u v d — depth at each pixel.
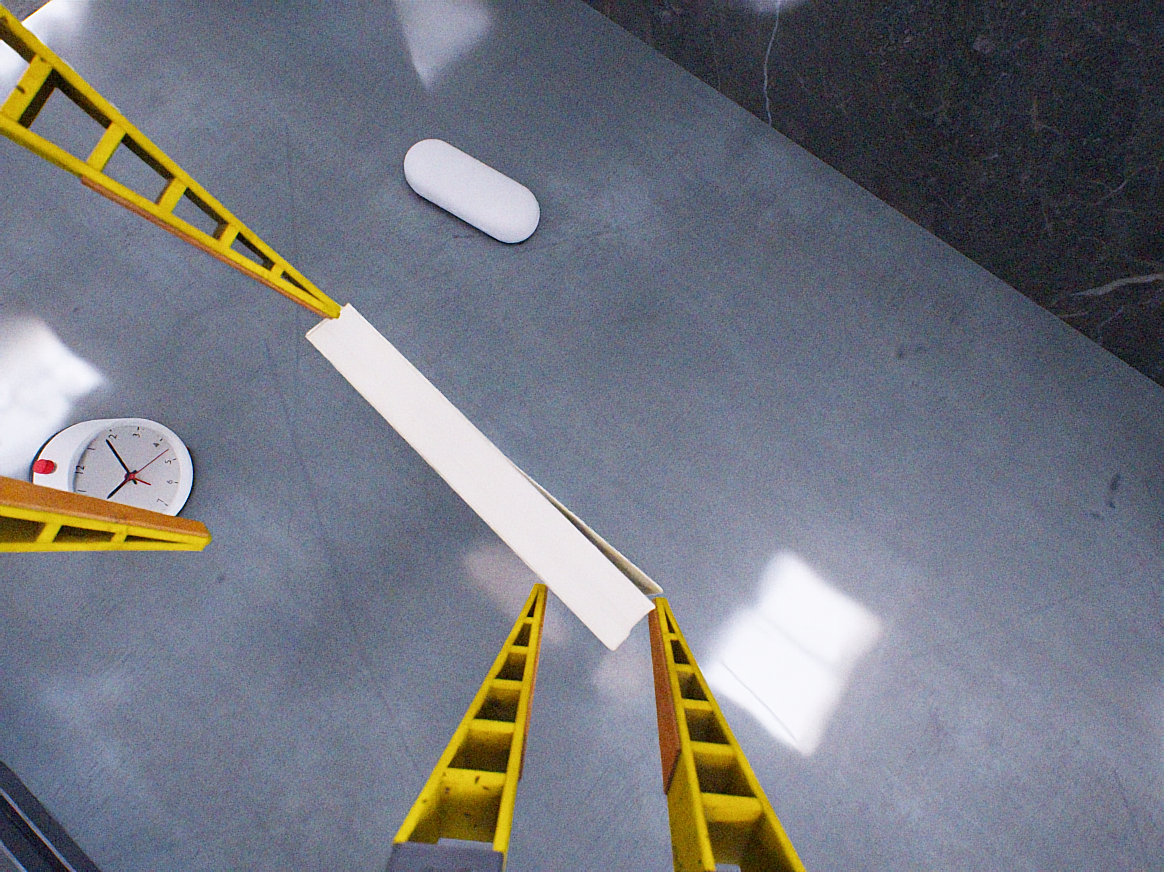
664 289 0.540
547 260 0.545
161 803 0.429
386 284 0.536
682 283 0.542
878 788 0.441
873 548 0.485
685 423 0.509
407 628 0.463
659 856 0.427
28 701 0.445
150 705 0.446
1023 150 0.443
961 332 0.535
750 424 0.510
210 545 0.476
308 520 0.482
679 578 0.476
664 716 0.144
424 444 0.166
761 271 0.547
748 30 0.518
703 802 0.114
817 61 0.497
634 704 0.452
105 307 0.525
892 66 0.458
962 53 0.418
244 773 0.435
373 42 0.603
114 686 0.448
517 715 0.129
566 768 0.440
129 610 0.462
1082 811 0.440
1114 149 0.402
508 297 0.535
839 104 0.516
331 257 0.542
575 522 0.168
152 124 0.574
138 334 0.520
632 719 0.449
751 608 0.471
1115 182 0.418
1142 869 0.431
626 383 0.517
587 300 0.536
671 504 0.491
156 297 0.529
